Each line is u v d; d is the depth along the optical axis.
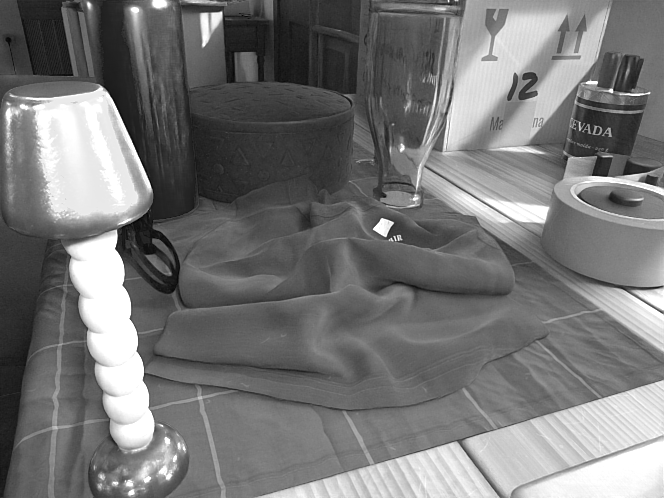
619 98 0.576
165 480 0.222
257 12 2.852
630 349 0.327
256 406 0.273
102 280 0.181
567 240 0.407
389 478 0.238
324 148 0.500
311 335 0.292
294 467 0.241
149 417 0.222
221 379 0.284
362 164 0.616
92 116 0.154
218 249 0.407
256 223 0.445
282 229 0.440
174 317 0.317
